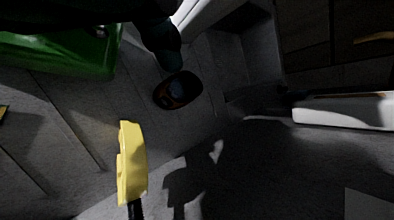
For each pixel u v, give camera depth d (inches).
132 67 6.45
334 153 5.49
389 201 3.36
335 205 3.53
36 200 4.48
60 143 4.85
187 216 4.11
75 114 5.11
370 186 3.84
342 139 6.31
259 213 3.74
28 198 4.37
